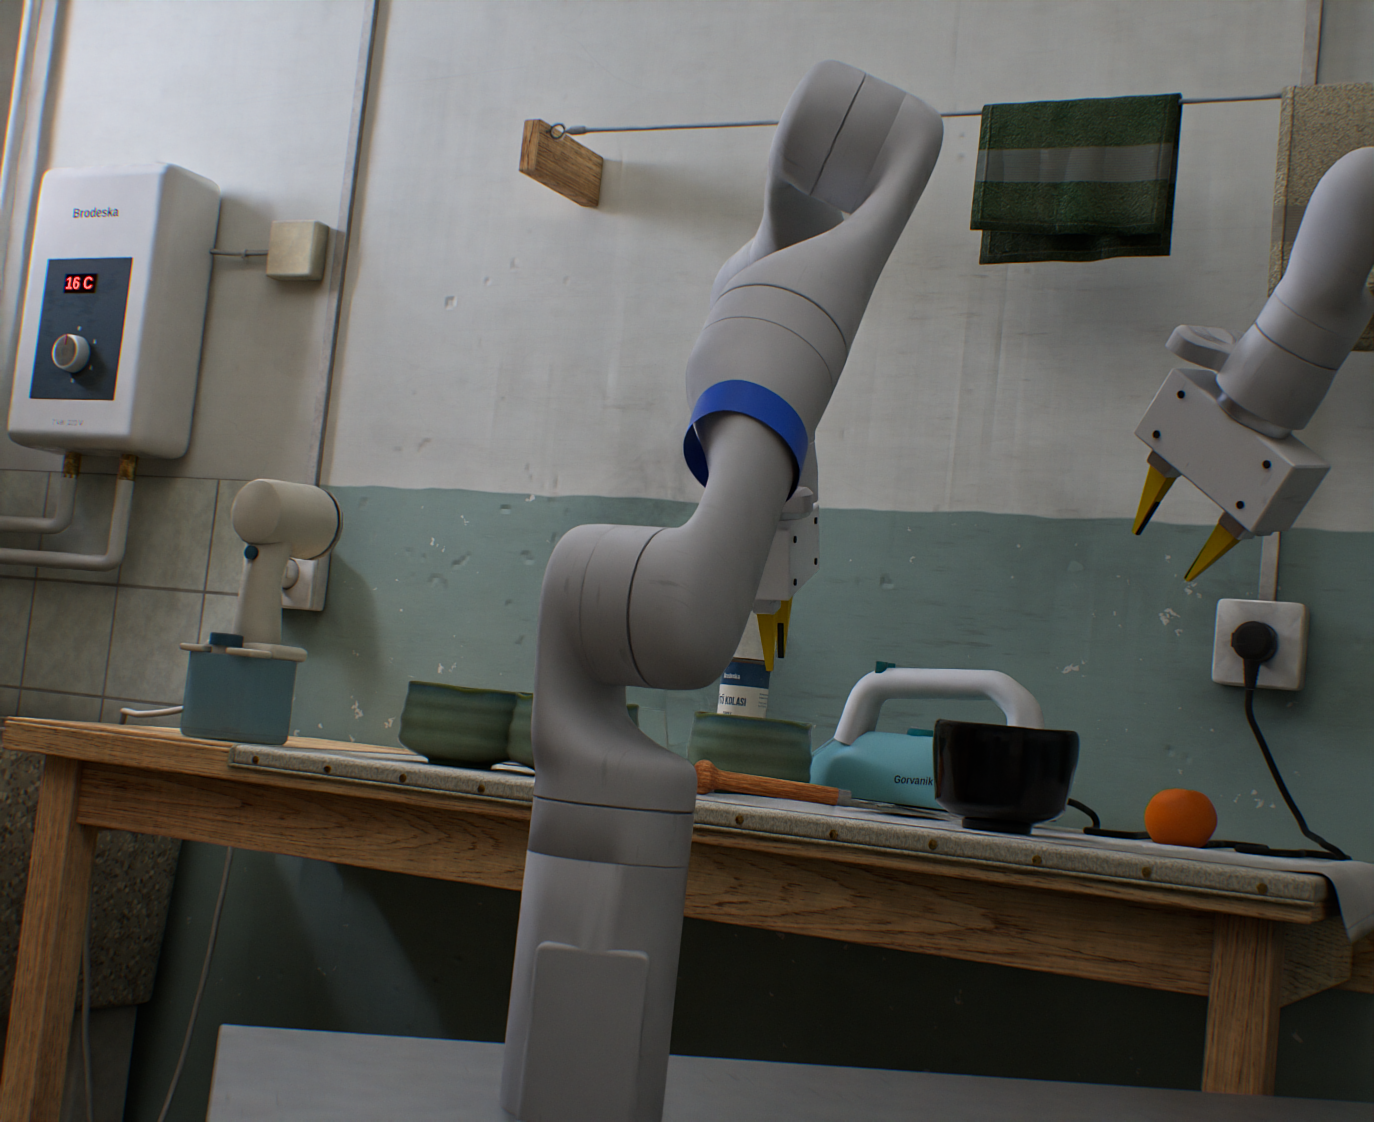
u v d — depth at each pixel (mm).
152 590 2590
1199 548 1985
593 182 2345
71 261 2583
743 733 1872
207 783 1927
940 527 2113
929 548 2116
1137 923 1505
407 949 2352
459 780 1747
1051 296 2089
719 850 1670
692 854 1681
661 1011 1082
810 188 1351
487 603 2362
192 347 2577
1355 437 1931
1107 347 2054
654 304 2310
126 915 2396
